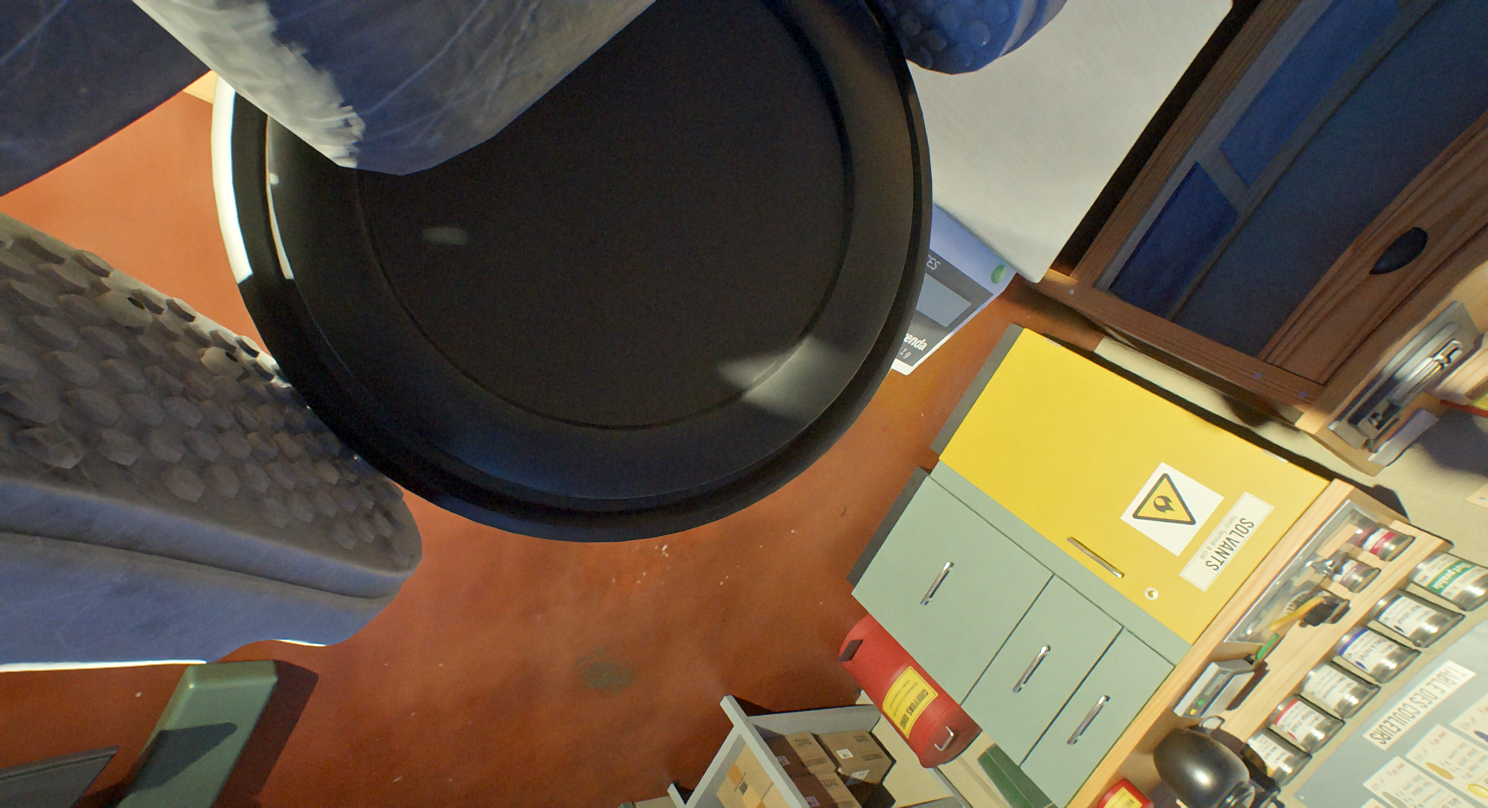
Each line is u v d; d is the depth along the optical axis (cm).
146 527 5.5
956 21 9.1
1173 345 197.7
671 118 8.5
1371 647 202.9
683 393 8.9
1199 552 186.7
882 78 8.8
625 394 8.7
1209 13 49.7
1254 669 214.4
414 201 8.0
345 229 7.7
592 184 8.4
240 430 7.4
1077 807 192.4
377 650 167.6
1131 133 51.7
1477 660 202.3
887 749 297.1
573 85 8.3
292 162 7.6
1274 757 210.5
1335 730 210.3
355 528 7.7
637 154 8.5
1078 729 193.1
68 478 5.1
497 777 210.8
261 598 6.6
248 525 6.2
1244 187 232.9
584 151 8.4
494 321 8.3
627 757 240.4
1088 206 53.2
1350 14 211.8
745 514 213.2
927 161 10.2
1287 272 239.3
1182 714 186.2
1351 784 210.8
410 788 194.4
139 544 5.5
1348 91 234.1
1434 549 198.3
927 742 250.0
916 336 57.0
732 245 8.8
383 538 8.2
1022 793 250.4
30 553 5.0
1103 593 201.2
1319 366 177.5
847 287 8.9
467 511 9.3
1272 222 244.8
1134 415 202.5
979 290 55.6
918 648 230.9
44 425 5.3
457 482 9.3
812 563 243.8
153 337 7.4
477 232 8.2
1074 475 209.7
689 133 8.6
